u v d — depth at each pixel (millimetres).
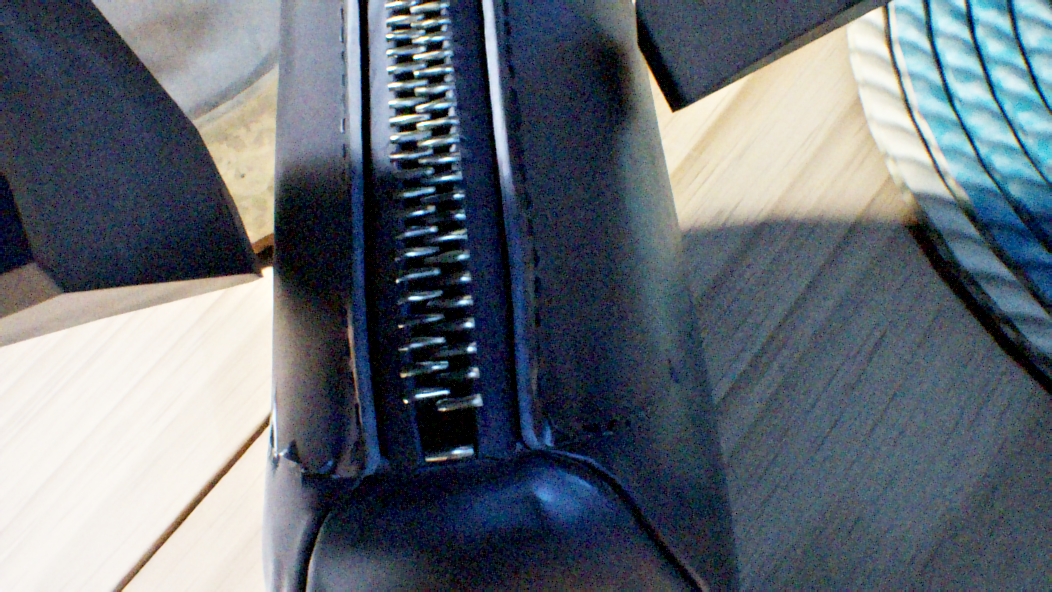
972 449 230
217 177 162
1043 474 225
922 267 253
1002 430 231
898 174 260
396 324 130
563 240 141
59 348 272
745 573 223
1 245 93
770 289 255
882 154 265
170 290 134
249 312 270
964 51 274
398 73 149
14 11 116
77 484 252
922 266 253
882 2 137
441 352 127
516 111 148
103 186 118
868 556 222
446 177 139
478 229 136
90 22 138
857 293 251
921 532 223
